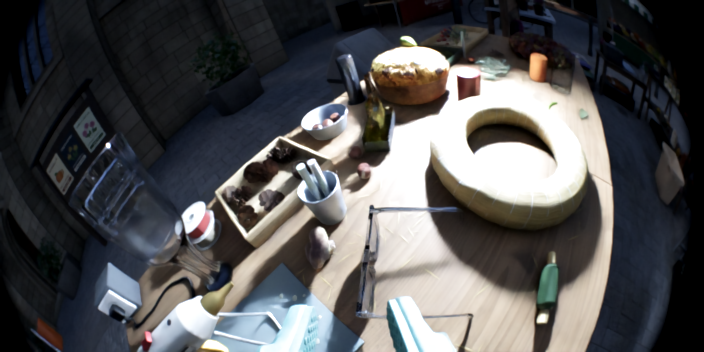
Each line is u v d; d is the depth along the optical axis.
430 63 0.436
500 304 0.191
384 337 0.216
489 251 0.240
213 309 0.153
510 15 0.779
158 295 0.341
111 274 0.290
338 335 0.229
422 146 0.406
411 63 0.444
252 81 3.426
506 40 0.719
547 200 0.199
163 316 0.301
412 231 0.300
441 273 0.247
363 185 0.385
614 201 0.659
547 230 0.217
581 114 0.307
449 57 0.642
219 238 0.404
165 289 0.342
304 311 0.086
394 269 0.271
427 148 0.398
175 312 0.138
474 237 0.261
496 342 0.163
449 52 0.672
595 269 0.142
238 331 0.259
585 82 0.376
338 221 0.346
